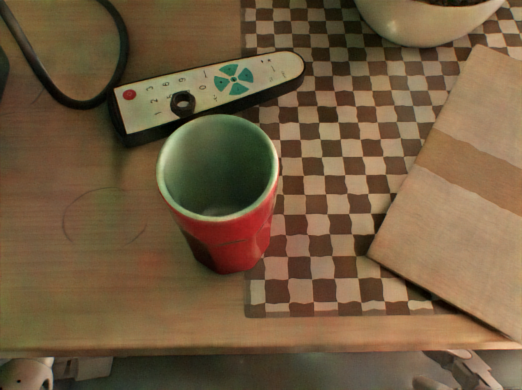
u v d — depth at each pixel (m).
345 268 0.401
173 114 0.444
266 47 0.512
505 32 0.527
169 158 0.320
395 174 0.443
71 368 0.486
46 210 0.422
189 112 0.438
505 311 0.383
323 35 0.521
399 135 0.462
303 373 1.027
